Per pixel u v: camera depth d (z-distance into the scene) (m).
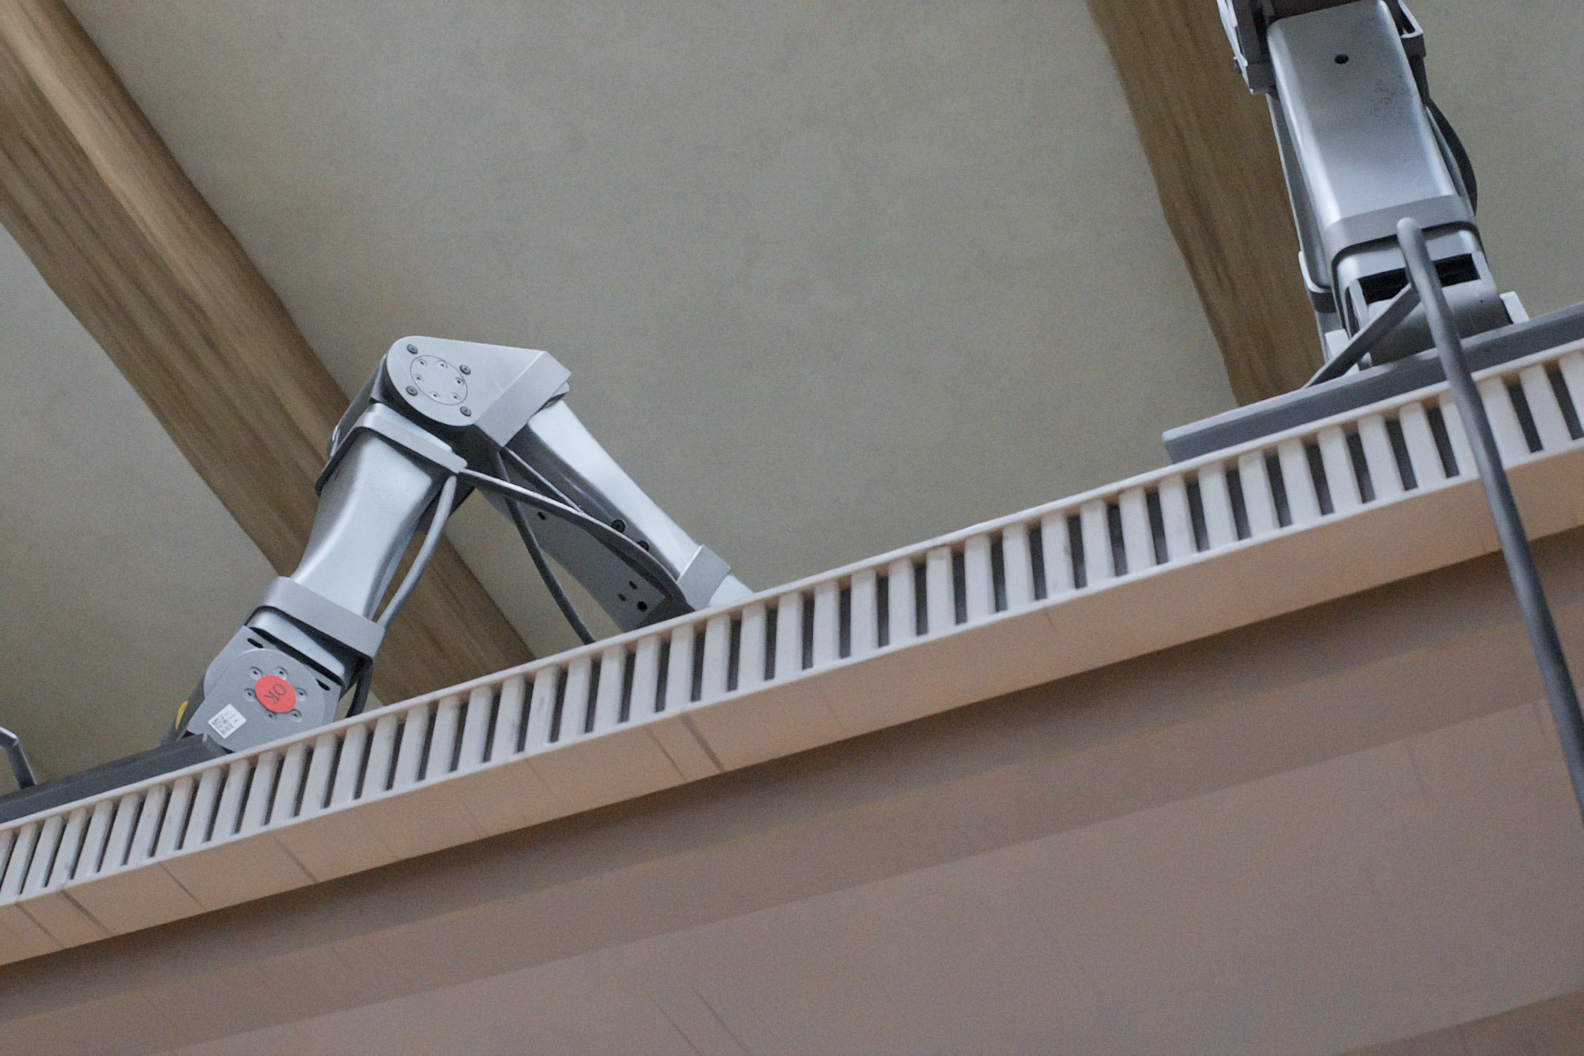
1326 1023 0.784
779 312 2.958
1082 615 0.613
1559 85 2.645
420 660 3.214
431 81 2.710
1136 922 0.741
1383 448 0.597
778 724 0.649
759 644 0.656
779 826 0.655
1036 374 3.019
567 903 0.683
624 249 2.891
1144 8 2.411
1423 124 0.889
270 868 0.709
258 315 2.877
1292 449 0.613
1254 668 0.616
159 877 0.715
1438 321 0.578
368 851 0.700
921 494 3.185
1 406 3.113
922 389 3.045
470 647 3.223
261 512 3.013
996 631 0.618
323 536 1.054
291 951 0.712
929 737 0.654
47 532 3.294
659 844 0.673
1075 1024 0.786
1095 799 0.639
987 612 0.622
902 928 0.747
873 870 0.666
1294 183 1.070
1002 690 0.636
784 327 2.976
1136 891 0.729
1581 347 0.588
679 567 1.196
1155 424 3.075
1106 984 0.768
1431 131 0.890
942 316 2.953
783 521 3.232
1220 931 0.744
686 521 3.238
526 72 2.699
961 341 2.983
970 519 3.217
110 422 3.131
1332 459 0.603
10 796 0.831
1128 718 0.624
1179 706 0.618
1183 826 0.704
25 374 3.069
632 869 0.671
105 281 2.727
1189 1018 0.783
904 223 2.847
